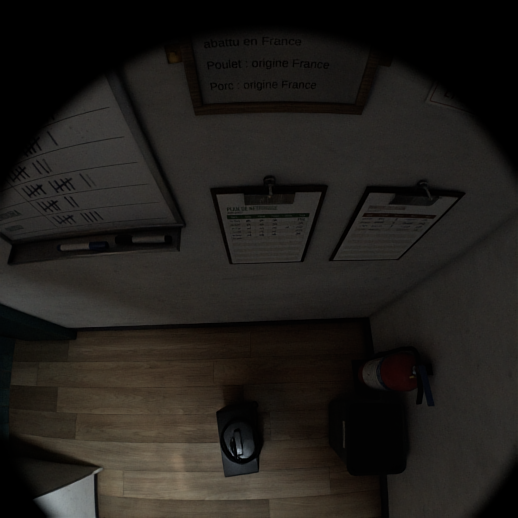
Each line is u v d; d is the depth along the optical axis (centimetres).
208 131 36.8
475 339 73.3
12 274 76.4
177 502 134.8
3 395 130.2
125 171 42.1
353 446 143.0
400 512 114.0
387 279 97.3
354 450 135.6
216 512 133.8
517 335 57.9
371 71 27.0
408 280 98.8
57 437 142.2
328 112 33.2
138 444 142.8
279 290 104.5
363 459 119.8
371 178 47.3
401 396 118.8
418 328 104.5
